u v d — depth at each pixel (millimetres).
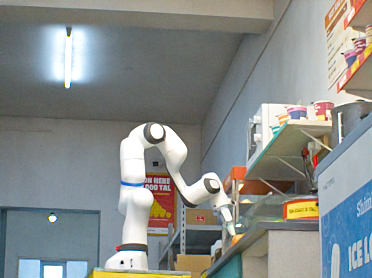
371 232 2037
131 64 7964
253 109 6848
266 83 6420
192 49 7624
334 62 4707
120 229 9216
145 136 4342
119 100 8885
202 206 9261
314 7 5178
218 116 8495
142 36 7368
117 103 8971
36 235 12209
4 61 7904
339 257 2272
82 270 13827
